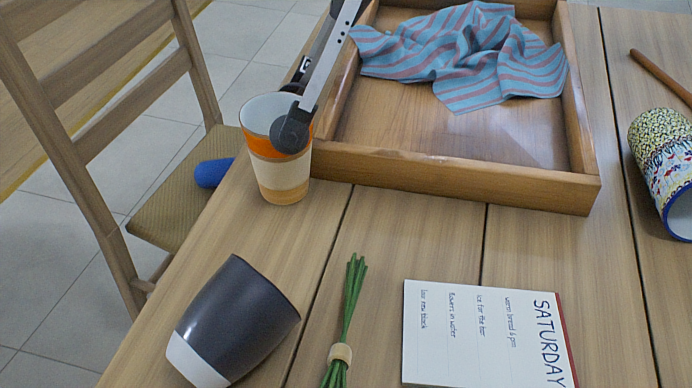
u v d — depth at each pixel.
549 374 0.469
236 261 0.450
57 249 1.531
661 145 0.599
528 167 0.593
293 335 0.500
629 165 0.672
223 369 0.424
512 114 0.725
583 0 2.665
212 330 0.423
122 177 1.742
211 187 1.045
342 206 0.617
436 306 0.516
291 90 0.604
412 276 0.548
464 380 0.464
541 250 0.575
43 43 2.325
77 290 1.434
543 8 0.897
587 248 0.577
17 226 1.591
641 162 0.624
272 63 2.238
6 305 1.401
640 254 0.573
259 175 0.592
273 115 0.605
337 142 0.621
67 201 1.664
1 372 1.274
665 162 0.580
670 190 0.556
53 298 1.416
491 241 0.583
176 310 0.518
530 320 0.507
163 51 2.293
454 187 0.615
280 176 0.580
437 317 0.508
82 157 0.909
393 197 0.629
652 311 0.523
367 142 0.681
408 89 0.765
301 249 0.572
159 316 0.513
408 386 0.466
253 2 2.624
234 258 0.455
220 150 1.148
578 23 0.930
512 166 0.594
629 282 0.547
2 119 1.949
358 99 0.747
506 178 0.592
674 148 0.583
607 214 0.613
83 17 2.494
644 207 0.621
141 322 0.509
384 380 0.470
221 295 0.433
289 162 0.567
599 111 0.751
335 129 0.689
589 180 0.579
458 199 0.627
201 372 0.420
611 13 0.956
